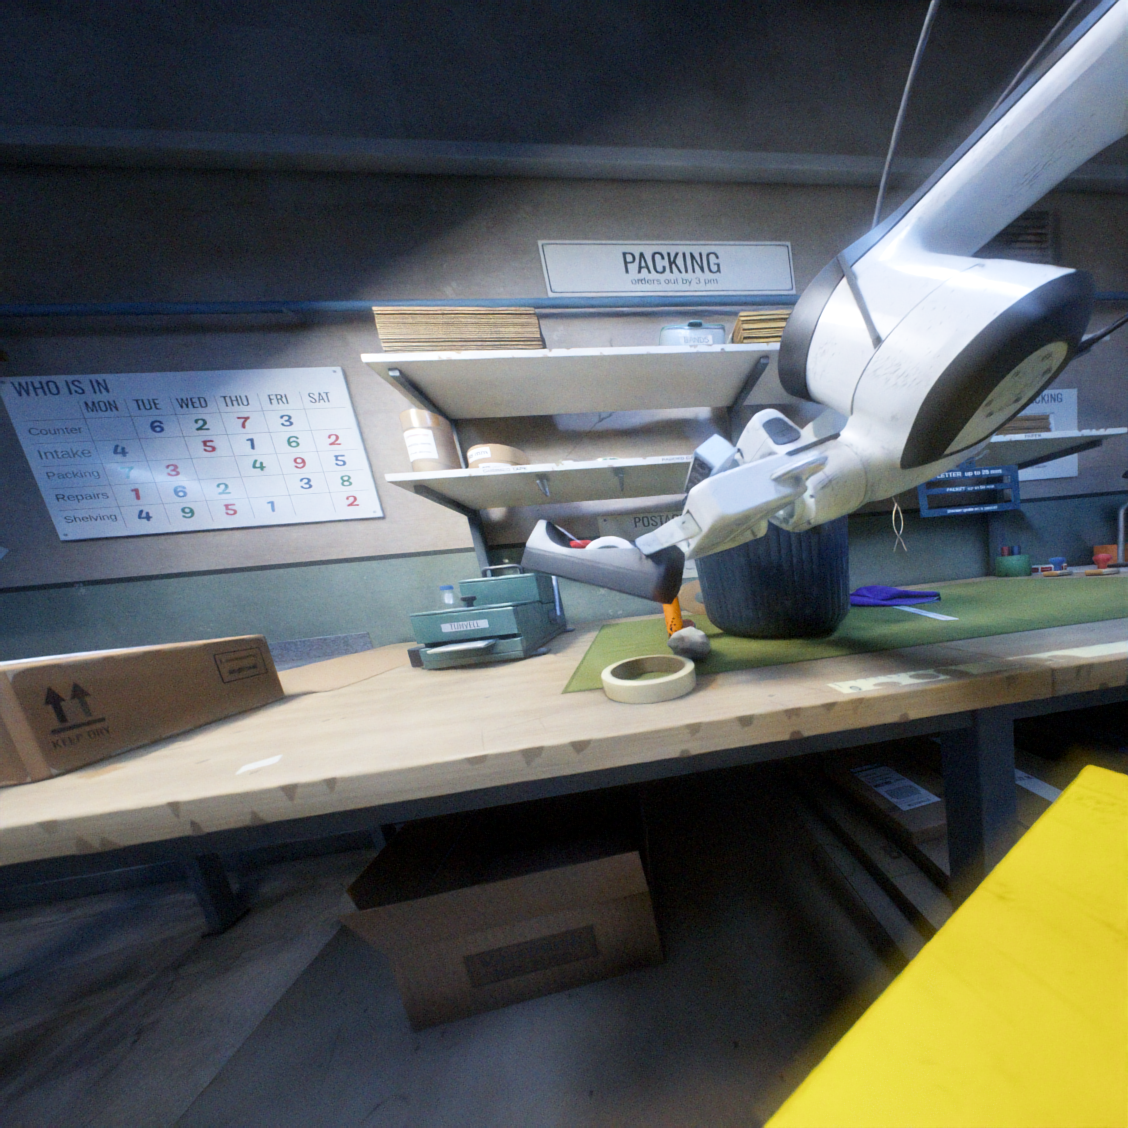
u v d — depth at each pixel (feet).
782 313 2.346
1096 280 3.552
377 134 2.682
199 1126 1.280
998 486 2.605
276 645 2.776
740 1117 1.168
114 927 2.671
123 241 2.570
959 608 1.768
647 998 1.532
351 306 2.648
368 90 2.643
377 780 0.643
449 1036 1.470
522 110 2.779
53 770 0.762
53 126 2.354
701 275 3.065
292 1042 1.506
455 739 0.744
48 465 2.637
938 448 0.656
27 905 2.974
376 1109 1.276
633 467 2.274
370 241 2.756
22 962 2.454
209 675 1.085
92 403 2.626
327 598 3.018
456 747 0.702
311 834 0.782
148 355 2.667
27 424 2.593
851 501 0.806
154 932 2.589
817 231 3.162
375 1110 1.274
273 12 2.523
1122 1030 0.286
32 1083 1.765
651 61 2.848
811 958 1.622
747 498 0.573
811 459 0.555
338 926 2.479
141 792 0.647
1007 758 0.976
